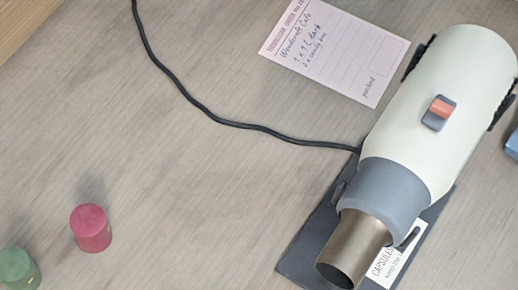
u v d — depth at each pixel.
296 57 0.785
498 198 0.723
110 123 0.747
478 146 0.747
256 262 0.688
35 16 0.774
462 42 0.515
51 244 0.690
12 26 0.748
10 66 0.772
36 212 0.703
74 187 0.715
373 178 0.481
